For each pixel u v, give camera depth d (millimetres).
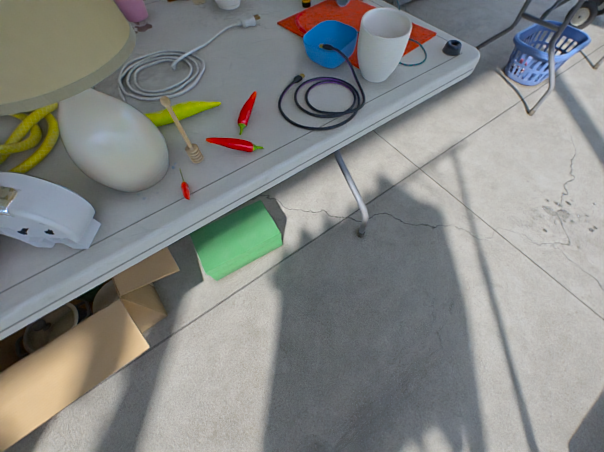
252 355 945
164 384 902
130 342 748
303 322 1000
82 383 705
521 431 831
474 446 813
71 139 310
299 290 1061
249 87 522
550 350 945
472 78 1773
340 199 1284
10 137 424
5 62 197
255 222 1084
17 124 473
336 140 462
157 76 544
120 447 819
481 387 890
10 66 200
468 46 592
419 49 588
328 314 1014
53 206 294
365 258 1128
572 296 1040
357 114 479
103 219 371
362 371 917
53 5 201
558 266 1103
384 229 1198
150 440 827
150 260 866
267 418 853
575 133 1500
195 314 1018
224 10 691
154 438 829
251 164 420
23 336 890
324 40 575
